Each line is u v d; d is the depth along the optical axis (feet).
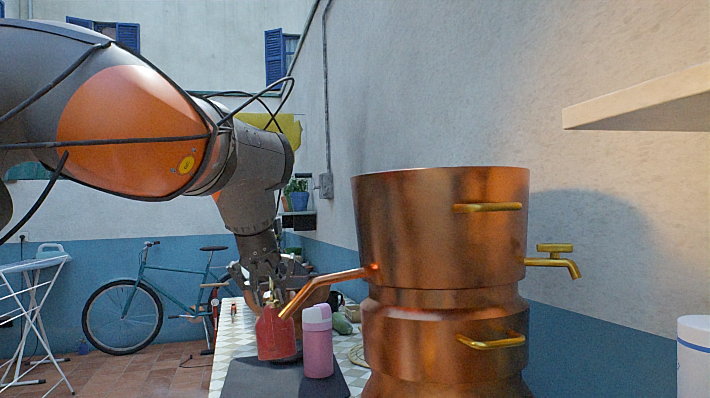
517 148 2.771
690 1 1.710
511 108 2.819
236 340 4.777
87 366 12.444
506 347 1.949
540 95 2.552
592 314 2.224
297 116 11.939
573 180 2.323
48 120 1.296
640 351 1.964
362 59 5.952
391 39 4.868
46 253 13.372
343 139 7.087
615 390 2.101
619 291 2.063
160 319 13.610
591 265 2.221
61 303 13.818
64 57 1.317
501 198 1.934
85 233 14.033
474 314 1.915
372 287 2.184
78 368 12.300
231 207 2.730
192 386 10.700
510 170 1.955
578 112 1.345
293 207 9.822
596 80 2.159
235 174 2.258
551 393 2.532
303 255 11.582
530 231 2.672
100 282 14.098
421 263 1.923
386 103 5.082
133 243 14.360
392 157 4.940
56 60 1.311
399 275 1.975
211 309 13.996
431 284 1.918
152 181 1.411
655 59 1.857
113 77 1.321
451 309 1.932
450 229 1.890
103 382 11.167
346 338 4.710
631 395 2.016
